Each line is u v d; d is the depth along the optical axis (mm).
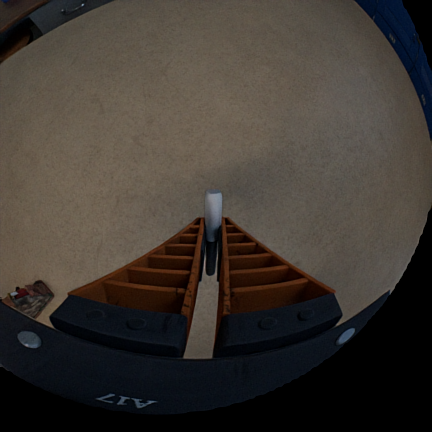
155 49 488
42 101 516
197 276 72
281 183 334
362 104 333
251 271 62
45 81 540
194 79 438
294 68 398
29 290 296
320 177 318
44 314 326
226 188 354
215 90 419
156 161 397
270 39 434
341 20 413
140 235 357
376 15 611
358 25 394
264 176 345
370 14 670
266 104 387
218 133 389
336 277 240
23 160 468
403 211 215
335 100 354
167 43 487
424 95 370
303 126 356
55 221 398
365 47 369
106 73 495
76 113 474
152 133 417
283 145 354
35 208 418
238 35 455
